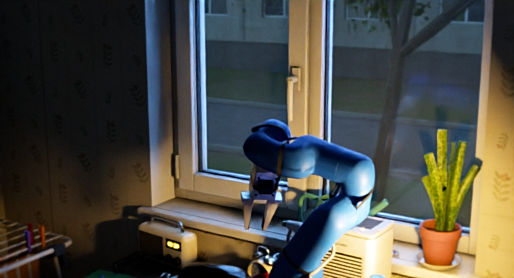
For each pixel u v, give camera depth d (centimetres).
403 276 193.1
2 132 274.5
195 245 222.6
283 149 153.5
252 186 169.3
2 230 283.6
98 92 242.2
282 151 153.3
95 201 253.2
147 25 226.1
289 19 208.5
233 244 222.9
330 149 154.0
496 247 177.5
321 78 209.1
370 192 152.0
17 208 278.3
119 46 233.1
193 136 236.9
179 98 236.3
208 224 221.9
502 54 167.9
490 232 177.6
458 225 186.7
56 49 249.5
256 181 167.7
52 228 269.0
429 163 182.6
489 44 180.9
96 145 247.5
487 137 173.6
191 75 232.2
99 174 249.4
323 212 145.7
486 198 176.6
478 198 190.0
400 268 188.8
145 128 233.7
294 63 210.3
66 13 243.5
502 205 174.7
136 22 227.3
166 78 237.5
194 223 224.8
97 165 249.1
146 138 234.2
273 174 167.2
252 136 158.7
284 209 224.7
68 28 244.3
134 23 227.8
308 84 210.8
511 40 166.1
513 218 173.8
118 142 241.5
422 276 185.8
